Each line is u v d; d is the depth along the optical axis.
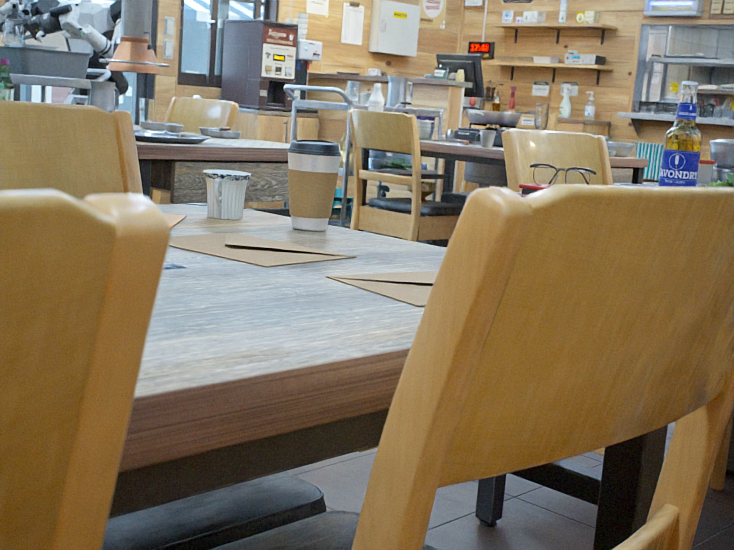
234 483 0.608
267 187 3.170
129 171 1.468
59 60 4.036
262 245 1.061
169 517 1.117
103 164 1.462
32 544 0.373
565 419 0.620
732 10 6.808
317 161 1.222
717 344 0.730
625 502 0.990
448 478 0.586
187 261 0.962
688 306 0.653
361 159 5.010
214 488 0.597
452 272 0.532
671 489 0.890
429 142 4.789
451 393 0.547
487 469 0.600
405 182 4.777
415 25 7.888
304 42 6.649
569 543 2.159
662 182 1.955
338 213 6.151
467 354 0.541
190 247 1.034
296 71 6.796
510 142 2.437
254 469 0.617
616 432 0.669
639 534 0.821
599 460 2.701
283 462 0.634
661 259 0.602
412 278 0.939
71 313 0.337
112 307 0.351
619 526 0.996
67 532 0.384
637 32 7.322
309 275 0.938
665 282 0.617
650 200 0.567
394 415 0.568
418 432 0.556
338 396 0.644
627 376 0.642
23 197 0.302
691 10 7.029
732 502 2.471
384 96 6.500
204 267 0.937
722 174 2.682
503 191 0.522
